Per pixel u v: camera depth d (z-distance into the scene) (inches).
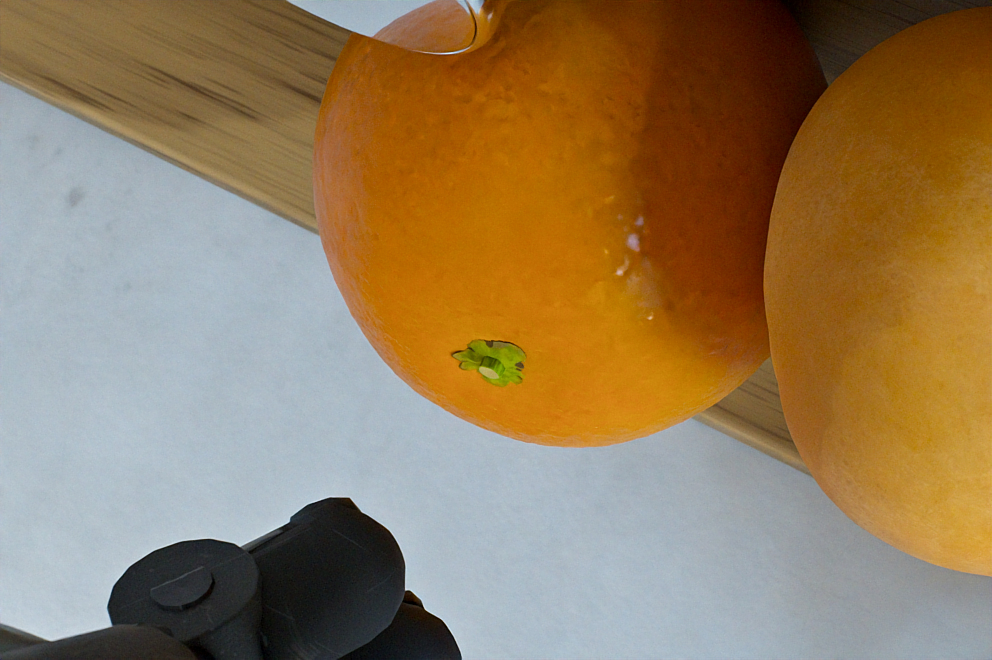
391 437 14.12
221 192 15.00
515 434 9.85
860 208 7.32
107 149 15.35
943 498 7.38
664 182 8.59
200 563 6.96
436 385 9.71
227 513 14.25
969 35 7.53
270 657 6.86
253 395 14.47
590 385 9.17
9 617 14.43
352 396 14.28
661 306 8.81
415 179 8.86
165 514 14.37
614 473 13.66
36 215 15.34
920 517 7.52
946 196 7.09
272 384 14.46
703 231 8.71
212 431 14.46
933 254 7.06
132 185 15.21
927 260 7.07
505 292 8.85
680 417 9.66
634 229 8.62
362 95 9.17
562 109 8.56
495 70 8.68
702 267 8.77
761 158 8.78
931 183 7.14
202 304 14.78
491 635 13.54
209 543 7.06
